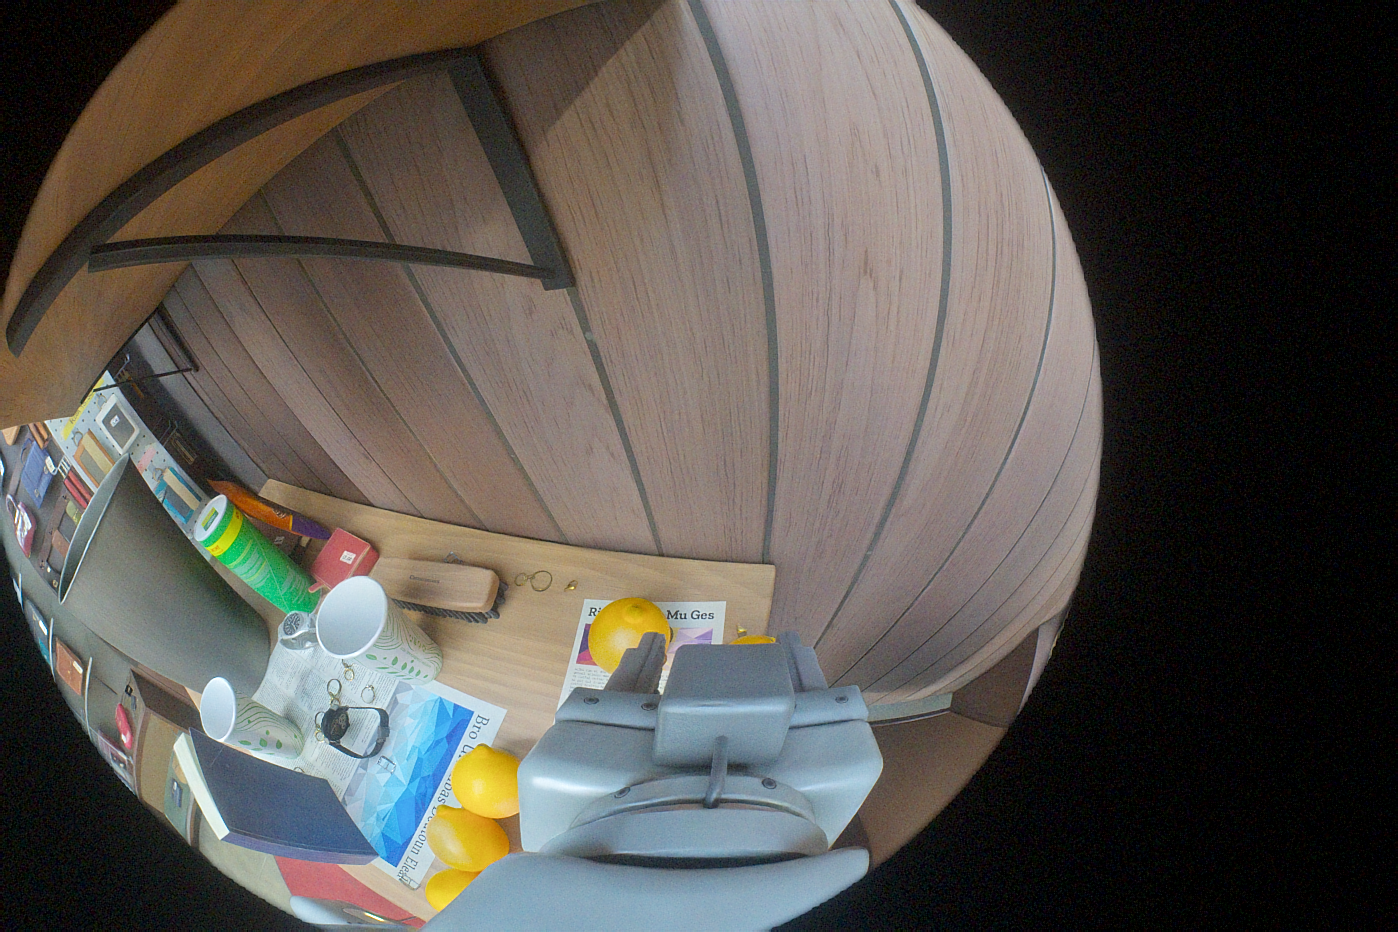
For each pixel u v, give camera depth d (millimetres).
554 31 124
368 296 280
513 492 401
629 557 399
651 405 263
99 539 228
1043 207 51
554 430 315
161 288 288
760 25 93
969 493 196
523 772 82
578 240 201
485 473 394
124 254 50
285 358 385
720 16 97
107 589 228
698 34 108
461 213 211
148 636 269
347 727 332
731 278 185
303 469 609
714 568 358
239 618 408
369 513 569
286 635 398
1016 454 153
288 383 421
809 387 209
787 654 145
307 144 183
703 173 154
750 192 153
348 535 515
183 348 490
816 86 103
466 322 268
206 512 395
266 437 584
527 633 376
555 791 76
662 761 77
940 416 176
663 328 220
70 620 695
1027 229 73
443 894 146
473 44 131
